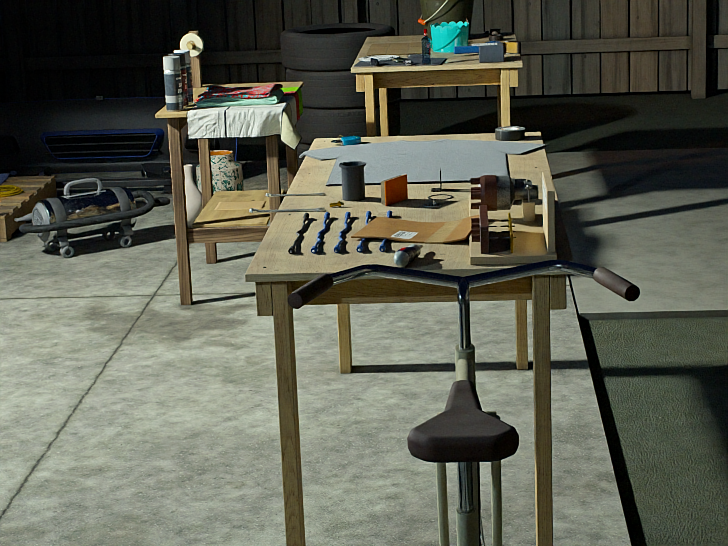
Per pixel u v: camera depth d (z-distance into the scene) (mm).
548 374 3853
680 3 11474
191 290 6628
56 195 8811
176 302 6665
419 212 4385
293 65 8870
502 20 11565
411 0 11566
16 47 11673
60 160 9542
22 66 11727
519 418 5157
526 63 11634
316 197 4629
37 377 5767
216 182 8181
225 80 11785
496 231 4050
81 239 7844
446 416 2348
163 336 6199
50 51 11803
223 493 4649
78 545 4336
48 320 6479
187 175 7952
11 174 8882
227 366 5803
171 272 7150
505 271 2964
